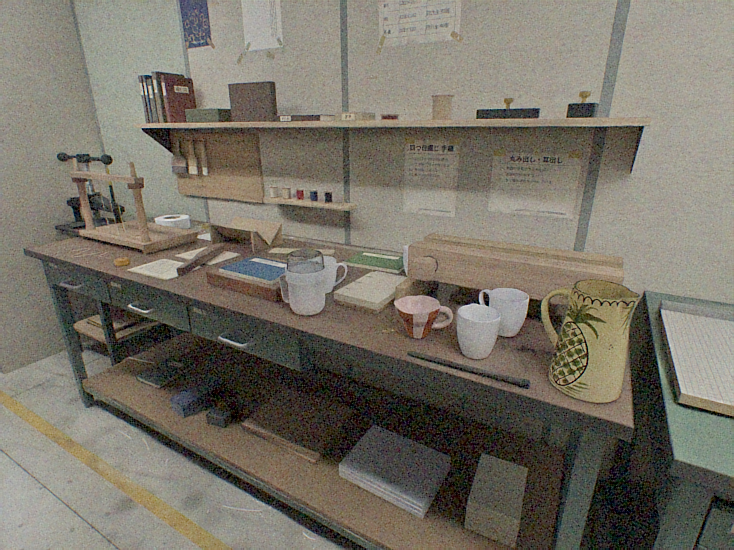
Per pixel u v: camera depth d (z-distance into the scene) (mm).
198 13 1823
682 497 665
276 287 1165
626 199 1222
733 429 677
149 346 2568
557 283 965
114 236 1736
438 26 1340
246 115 1703
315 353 1164
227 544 1341
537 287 991
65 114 2317
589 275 925
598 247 1298
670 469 624
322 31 1553
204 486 1559
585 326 720
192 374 1992
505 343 946
